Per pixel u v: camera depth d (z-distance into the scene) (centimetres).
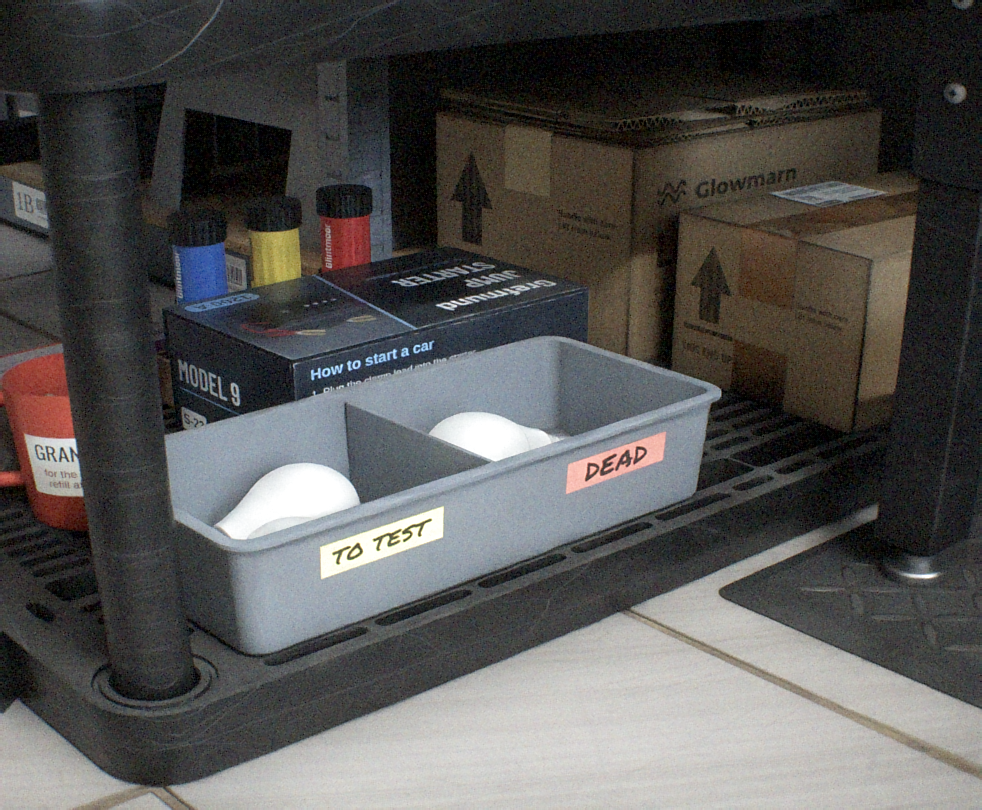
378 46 64.4
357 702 78.8
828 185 117.2
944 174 80.3
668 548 90.8
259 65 61.1
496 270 108.4
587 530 88.4
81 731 74.6
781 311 105.2
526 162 117.2
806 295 103.0
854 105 126.9
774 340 106.6
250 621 74.7
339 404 90.8
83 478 67.7
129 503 67.4
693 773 74.6
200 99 146.0
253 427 87.3
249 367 94.7
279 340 94.0
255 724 74.7
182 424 103.7
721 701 81.0
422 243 138.6
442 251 113.2
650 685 82.7
